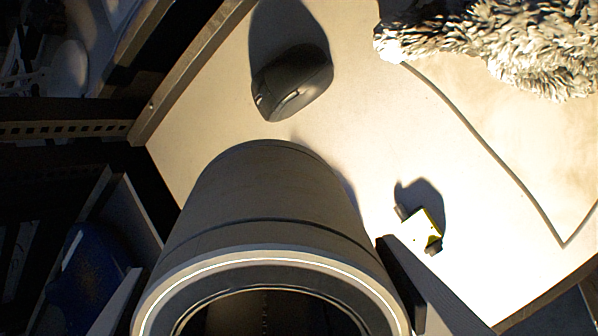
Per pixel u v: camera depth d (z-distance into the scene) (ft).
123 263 2.115
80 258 2.264
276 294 0.438
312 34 1.608
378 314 0.236
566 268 1.185
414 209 1.436
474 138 1.335
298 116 1.675
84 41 2.479
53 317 3.219
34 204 2.473
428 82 1.390
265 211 0.256
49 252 3.793
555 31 0.813
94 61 2.412
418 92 1.421
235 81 1.820
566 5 0.734
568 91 1.049
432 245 1.369
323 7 1.572
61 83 2.479
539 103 1.197
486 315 1.349
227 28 1.757
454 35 1.194
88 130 1.838
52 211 2.615
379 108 1.502
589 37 0.721
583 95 1.037
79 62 2.391
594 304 1.450
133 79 2.348
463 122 1.341
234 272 0.218
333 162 1.616
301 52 1.547
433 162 1.418
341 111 1.579
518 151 1.251
